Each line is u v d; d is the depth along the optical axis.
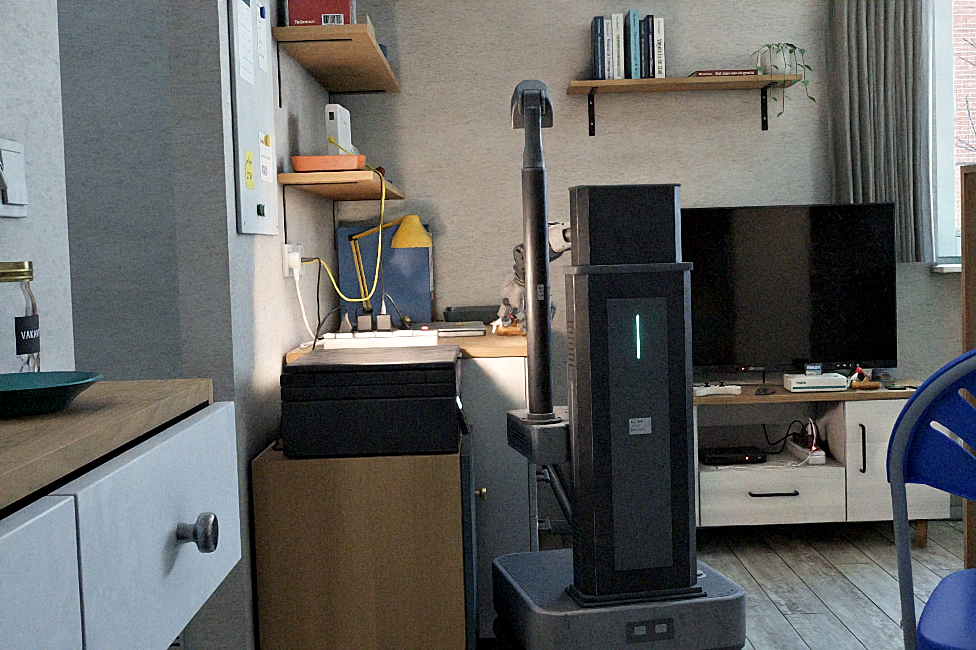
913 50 3.995
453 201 4.101
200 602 0.959
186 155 2.353
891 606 3.203
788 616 3.149
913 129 4.006
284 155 3.051
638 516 2.450
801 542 3.920
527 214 2.522
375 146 4.090
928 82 3.991
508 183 4.098
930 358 4.133
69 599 0.667
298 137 3.287
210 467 1.008
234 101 2.431
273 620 2.476
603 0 4.063
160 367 2.607
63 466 0.722
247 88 2.540
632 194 2.432
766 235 3.889
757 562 3.693
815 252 3.892
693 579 2.495
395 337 2.943
